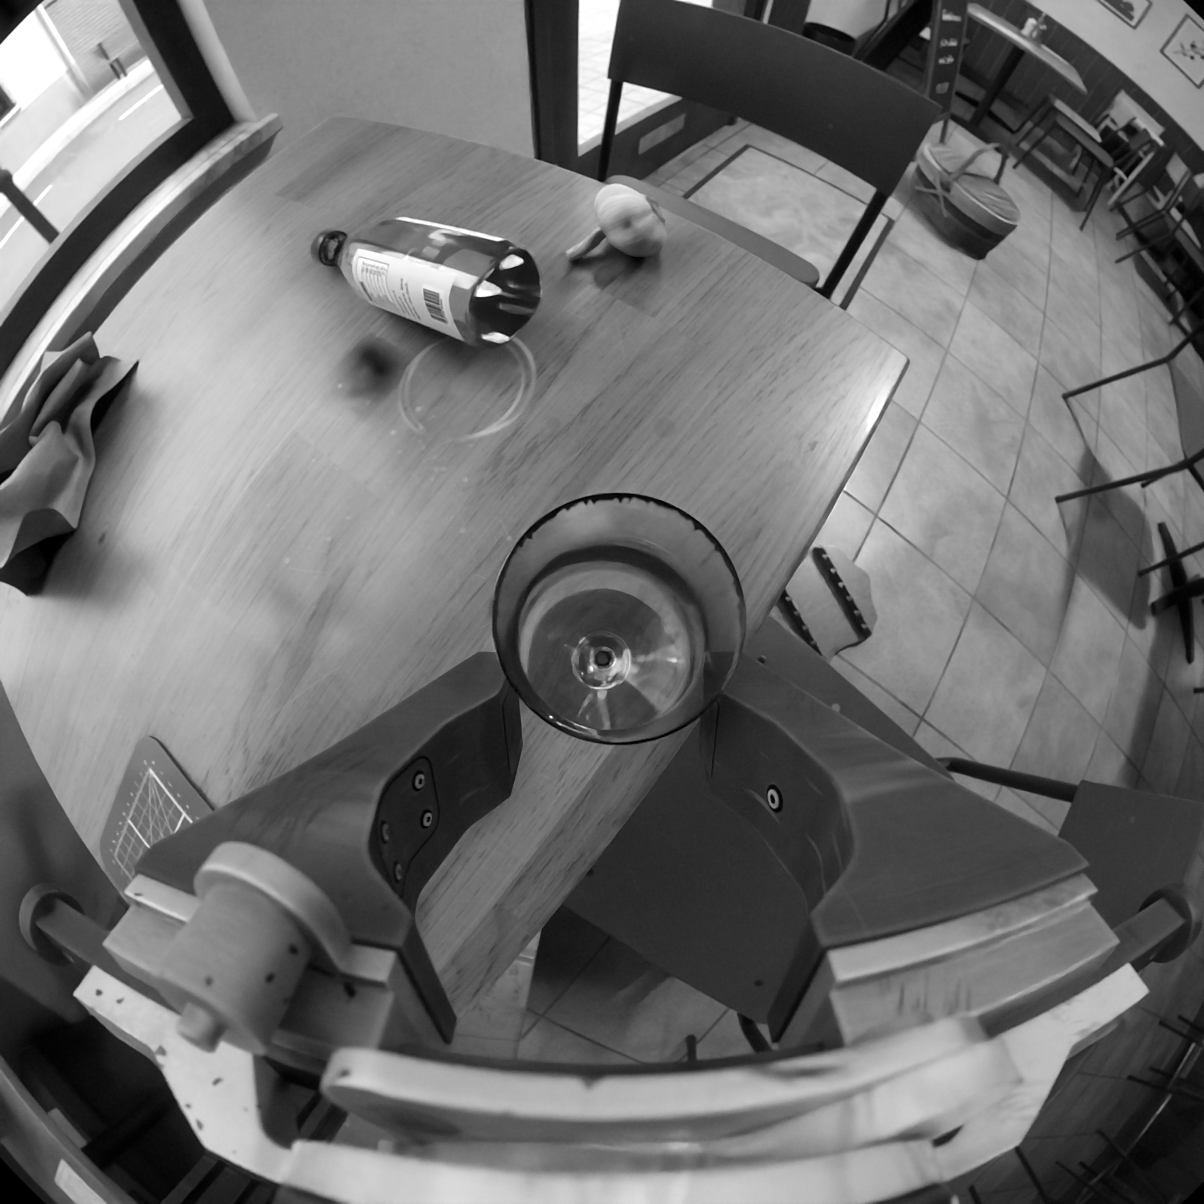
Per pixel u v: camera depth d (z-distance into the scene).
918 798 0.063
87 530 0.256
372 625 0.258
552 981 0.884
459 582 0.264
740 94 0.471
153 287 0.298
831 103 0.419
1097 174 1.759
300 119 0.393
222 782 0.236
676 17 0.385
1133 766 1.014
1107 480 1.176
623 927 0.502
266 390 0.280
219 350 0.285
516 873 0.239
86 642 0.243
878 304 1.213
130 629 0.247
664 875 0.515
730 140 1.337
